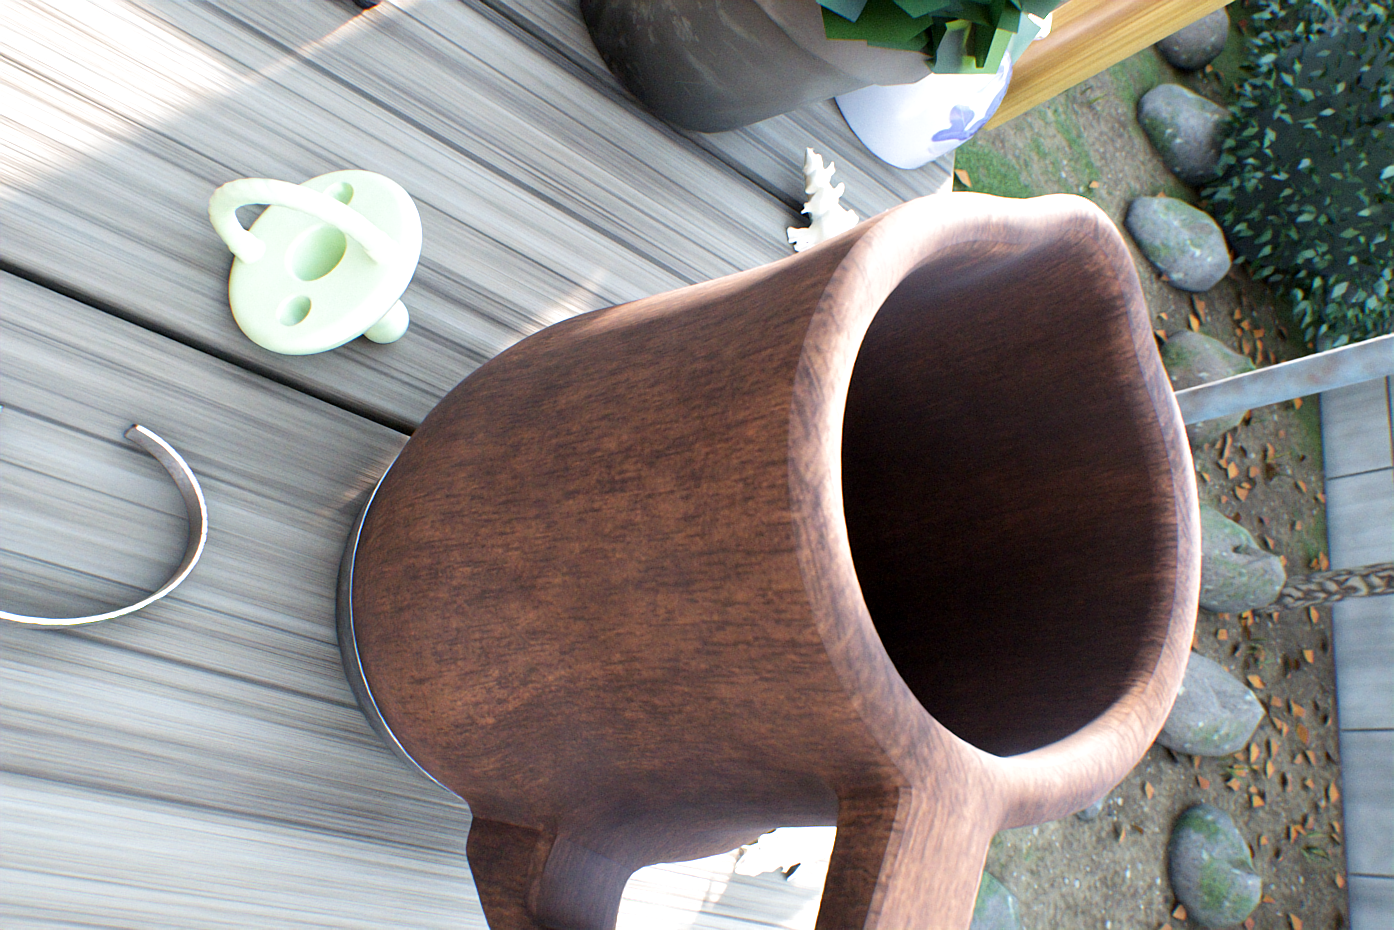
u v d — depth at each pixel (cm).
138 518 26.1
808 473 15.6
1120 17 45.6
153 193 27.9
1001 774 17.1
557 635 20.0
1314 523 338.7
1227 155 304.8
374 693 25.8
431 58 33.9
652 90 37.9
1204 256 303.0
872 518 27.8
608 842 22.4
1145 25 45.4
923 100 44.1
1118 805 245.1
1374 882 300.5
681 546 17.4
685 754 19.2
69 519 25.2
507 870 22.3
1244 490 311.3
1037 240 19.7
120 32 28.2
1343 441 350.0
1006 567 24.2
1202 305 317.6
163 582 26.2
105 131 27.4
